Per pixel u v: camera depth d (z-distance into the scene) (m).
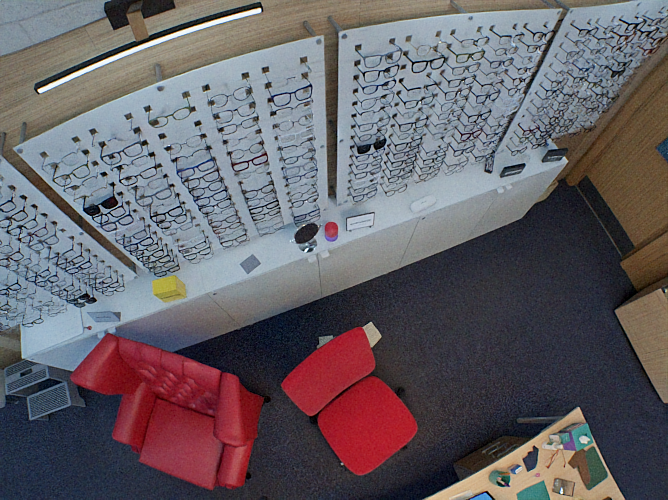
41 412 2.073
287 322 2.618
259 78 1.015
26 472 2.047
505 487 1.488
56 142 0.873
